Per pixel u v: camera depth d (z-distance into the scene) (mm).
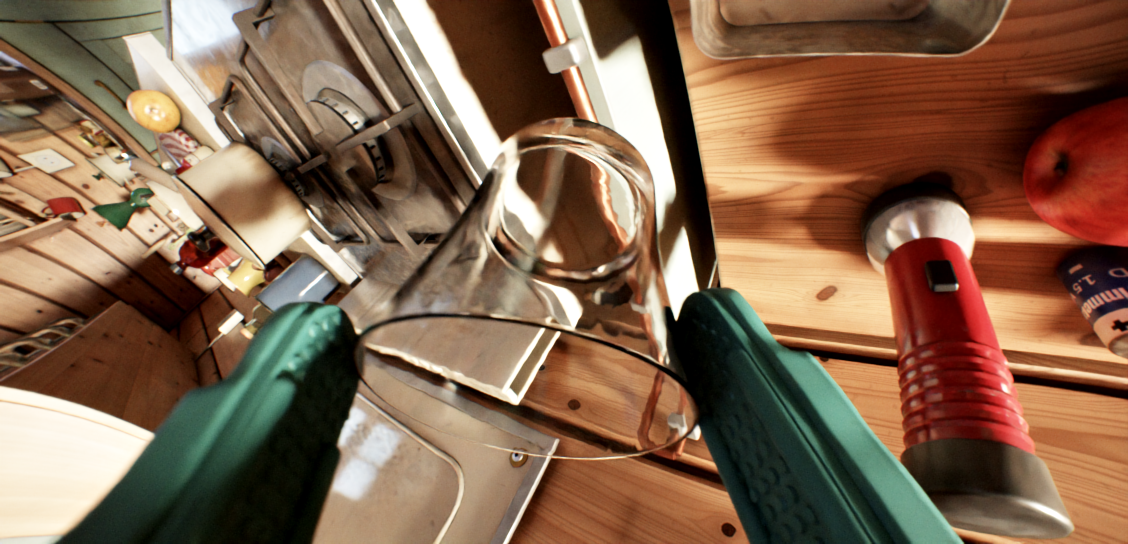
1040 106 122
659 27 234
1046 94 118
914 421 116
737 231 263
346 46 220
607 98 176
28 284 1071
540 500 290
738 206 247
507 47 279
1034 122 127
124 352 561
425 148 247
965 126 145
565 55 154
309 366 59
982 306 126
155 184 717
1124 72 104
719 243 279
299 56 250
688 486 259
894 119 161
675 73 266
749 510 58
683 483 262
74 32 881
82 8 889
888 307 245
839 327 283
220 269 946
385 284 590
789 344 322
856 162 187
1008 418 93
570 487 290
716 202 253
